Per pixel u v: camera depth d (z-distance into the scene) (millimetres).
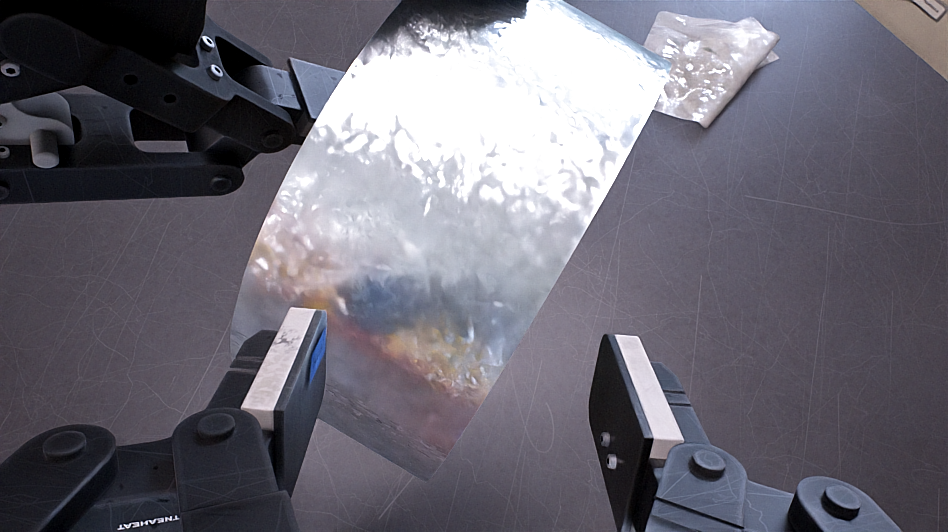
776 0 734
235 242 575
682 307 584
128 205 581
